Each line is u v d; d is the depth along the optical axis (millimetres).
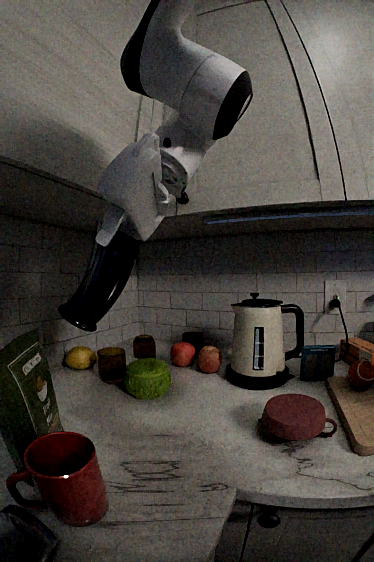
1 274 458
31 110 256
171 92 223
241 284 855
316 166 476
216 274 894
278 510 207
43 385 251
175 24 173
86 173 381
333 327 718
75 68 315
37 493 151
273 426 294
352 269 702
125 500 181
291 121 499
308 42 461
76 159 354
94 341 765
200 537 134
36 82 247
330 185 457
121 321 917
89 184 390
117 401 437
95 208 507
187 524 153
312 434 267
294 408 321
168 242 983
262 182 526
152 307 1002
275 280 807
